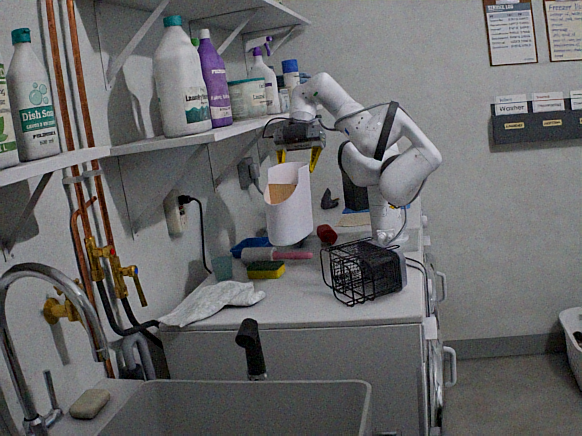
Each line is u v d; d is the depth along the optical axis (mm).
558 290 2511
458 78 2369
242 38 2358
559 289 2509
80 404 992
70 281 750
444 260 2598
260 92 1685
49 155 851
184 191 1685
